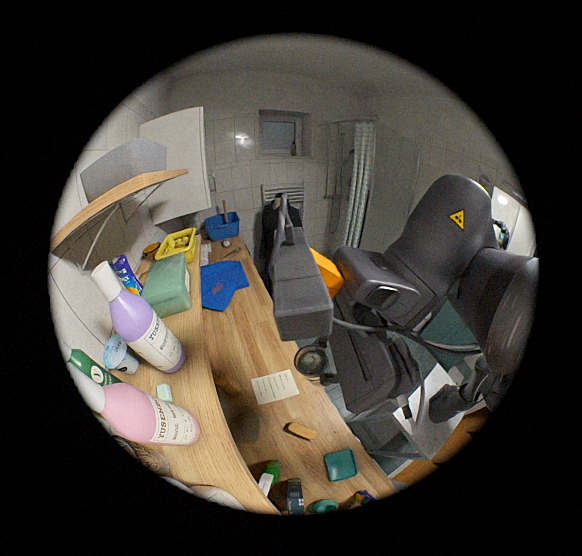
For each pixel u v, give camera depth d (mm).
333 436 346
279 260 122
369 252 166
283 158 1524
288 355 605
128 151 109
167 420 98
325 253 2636
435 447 208
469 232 87
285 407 440
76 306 126
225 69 566
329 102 1209
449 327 1067
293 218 1398
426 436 281
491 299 58
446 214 98
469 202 80
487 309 61
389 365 127
